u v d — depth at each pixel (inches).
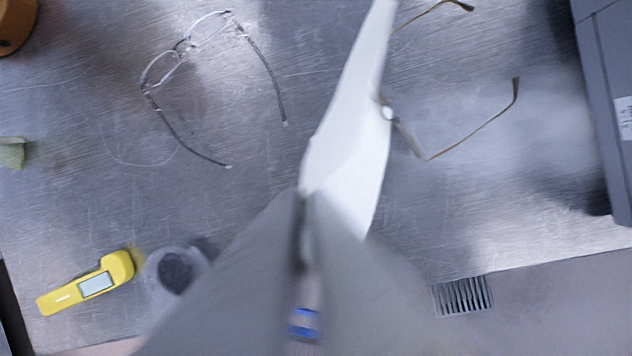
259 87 12.74
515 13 11.14
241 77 12.81
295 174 12.88
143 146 13.75
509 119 11.50
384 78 12.00
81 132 14.13
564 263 44.52
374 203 10.60
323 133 3.99
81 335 15.21
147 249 14.22
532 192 11.63
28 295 15.44
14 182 14.91
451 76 11.65
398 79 11.93
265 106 12.78
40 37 13.97
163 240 14.06
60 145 14.35
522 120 11.44
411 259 12.52
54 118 14.26
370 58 3.59
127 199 14.12
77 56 13.79
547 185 11.53
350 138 2.72
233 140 13.12
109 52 13.55
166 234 14.01
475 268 12.20
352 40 12.04
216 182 13.42
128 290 14.58
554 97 11.22
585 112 11.11
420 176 12.16
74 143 14.24
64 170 14.45
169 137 13.53
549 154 11.42
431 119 11.90
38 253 15.11
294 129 12.70
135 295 14.55
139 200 14.04
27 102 14.39
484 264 12.13
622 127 9.60
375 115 10.92
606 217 11.35
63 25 13.74
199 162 13.44
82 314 15.08
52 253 14.99
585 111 11.11
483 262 12.13
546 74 11.18
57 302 14.28
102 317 14.93
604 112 10.11
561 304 45.12
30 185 14.80
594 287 44.26
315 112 12.51
